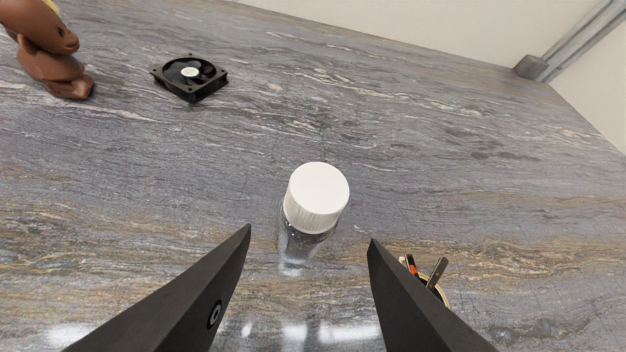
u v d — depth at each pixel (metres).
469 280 0.185
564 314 0.184
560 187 0.285
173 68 0.252
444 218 0.217
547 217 0.248
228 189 0.188
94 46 0.260
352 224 0.193
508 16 0.424
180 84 0.238
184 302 0.053
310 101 0.283
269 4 0.415
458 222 0.218
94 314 0.126
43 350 0.114
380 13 0.424
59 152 0.177
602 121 0.405
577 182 0.299
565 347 0.169
